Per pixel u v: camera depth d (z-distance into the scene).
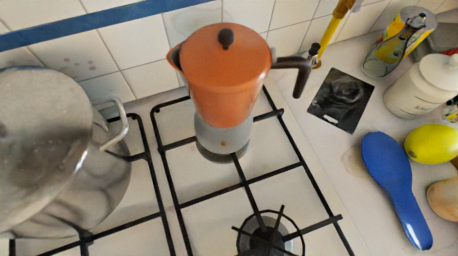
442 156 0.423
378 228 0.426
